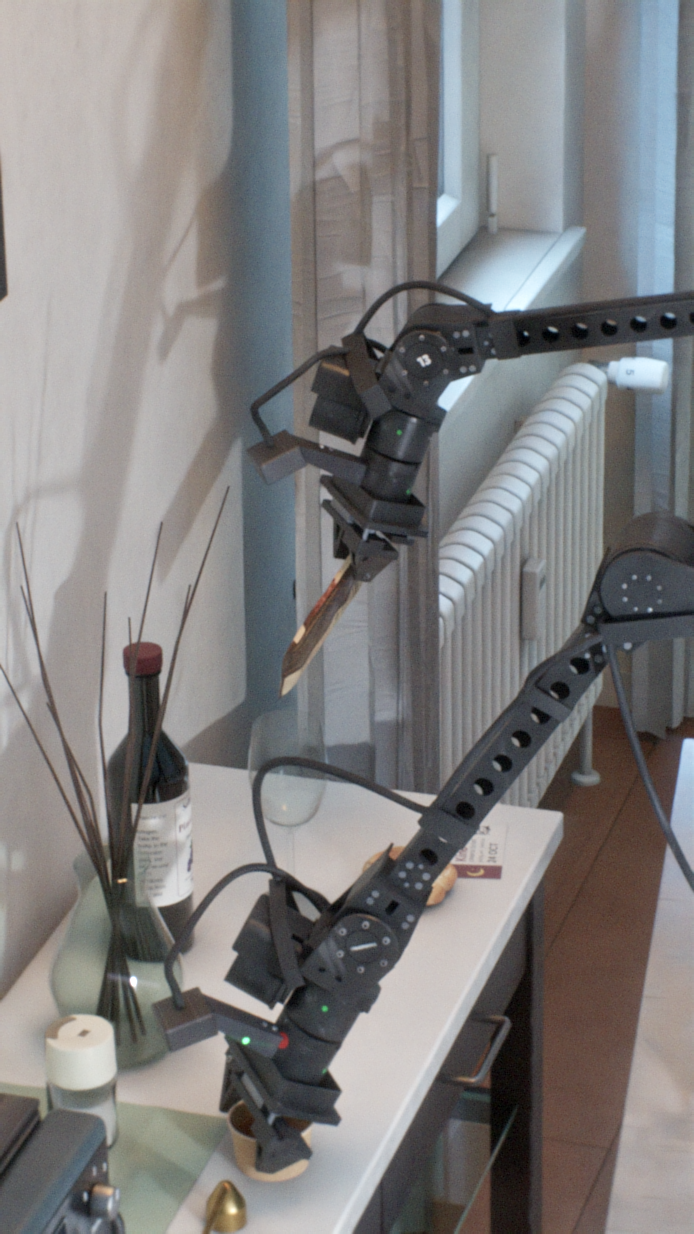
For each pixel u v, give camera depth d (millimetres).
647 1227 2860
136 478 3505
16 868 3315
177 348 3576
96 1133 2246
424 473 3887
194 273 3600
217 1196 2907
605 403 5296
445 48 4835
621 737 5401
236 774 3642
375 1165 3016
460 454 4676
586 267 5217
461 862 3469
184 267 3569
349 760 3772
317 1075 2958
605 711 5480
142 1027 3175
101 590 3447
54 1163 2210
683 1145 2964
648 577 2680
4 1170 2213
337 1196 2968
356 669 3733
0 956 3302
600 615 2716
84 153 3274
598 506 5020
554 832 3528
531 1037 3609
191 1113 3082
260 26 3709
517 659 4648
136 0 3357
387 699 3850
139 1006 3171
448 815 2831
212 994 3259
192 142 3550
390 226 3628
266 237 3806
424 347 3265
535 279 4902
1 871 3280
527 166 5051
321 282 3548
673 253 5017
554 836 3530
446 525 4649
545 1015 4695
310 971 2899
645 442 5171
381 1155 3032
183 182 3538
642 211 5022
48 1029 3002
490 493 4562
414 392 3285
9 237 3126
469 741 4457
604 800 5223
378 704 3847
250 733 3949
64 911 3450
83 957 3322
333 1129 3058
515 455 4674
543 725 2785
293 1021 2953
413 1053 3163
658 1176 2924
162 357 3537
